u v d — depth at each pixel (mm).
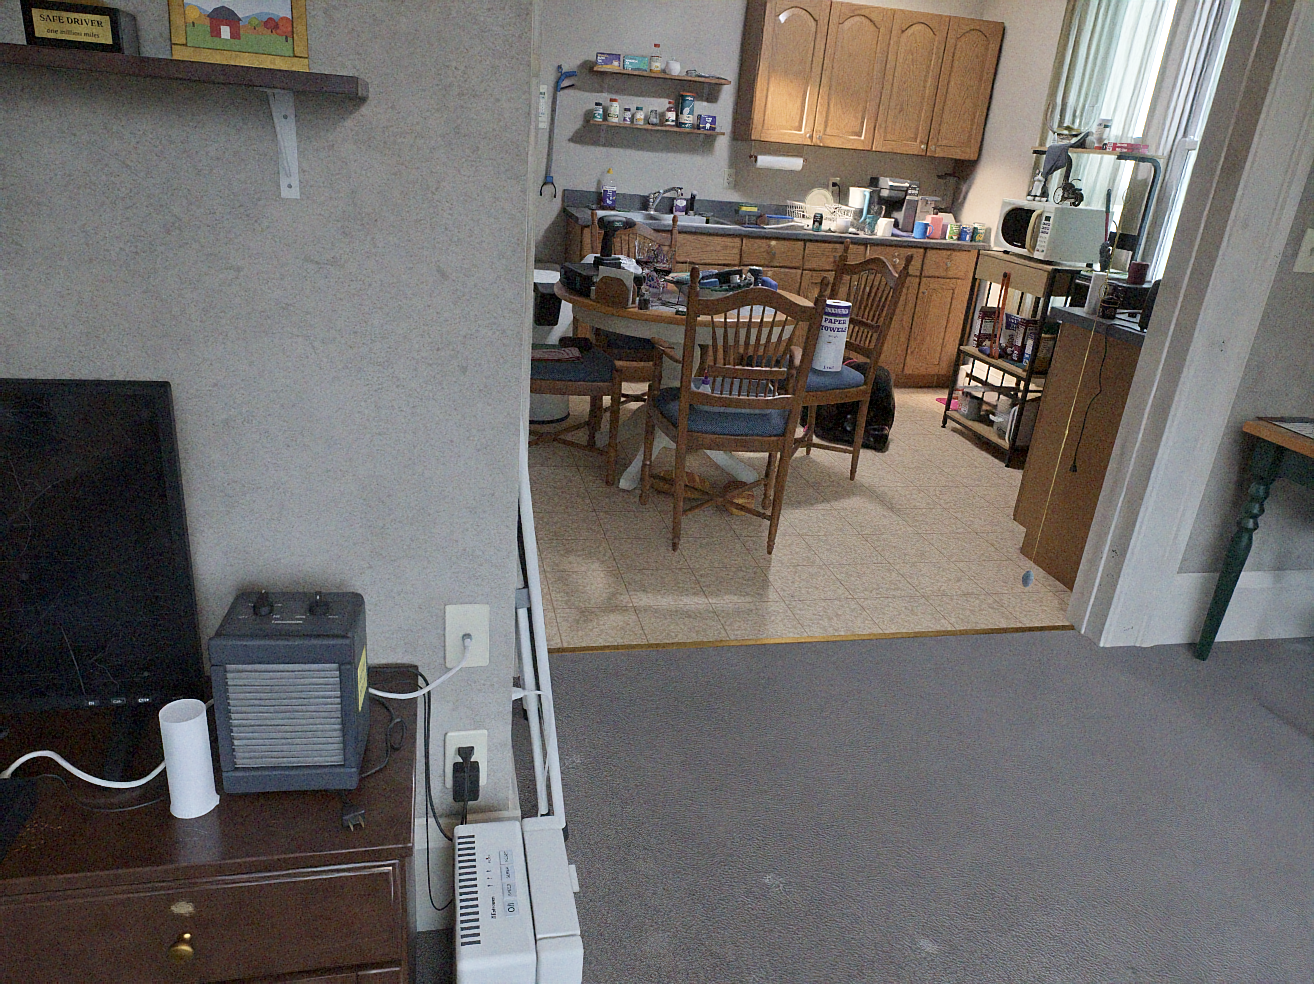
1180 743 2397
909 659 2681
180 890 1041
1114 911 1833
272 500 1311
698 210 5618
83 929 1032
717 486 3877
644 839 1910
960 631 2859
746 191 5660
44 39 946
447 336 1276
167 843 1052
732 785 2093
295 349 1239
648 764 2137
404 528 1371
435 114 1167
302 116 1135
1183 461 2640
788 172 5672
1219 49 3998
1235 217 2375
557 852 1396
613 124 5201
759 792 2078
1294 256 2476
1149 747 2369
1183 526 2718
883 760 2225
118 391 1031
